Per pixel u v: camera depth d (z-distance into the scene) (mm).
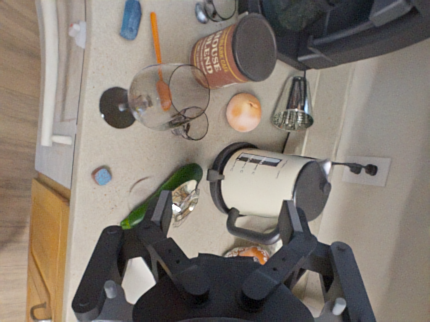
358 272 147
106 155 499
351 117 752
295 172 514
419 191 629
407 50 659
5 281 1227
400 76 664
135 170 538
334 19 596
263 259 620
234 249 708
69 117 659
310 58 651
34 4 1097
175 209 527
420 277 624
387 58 686
